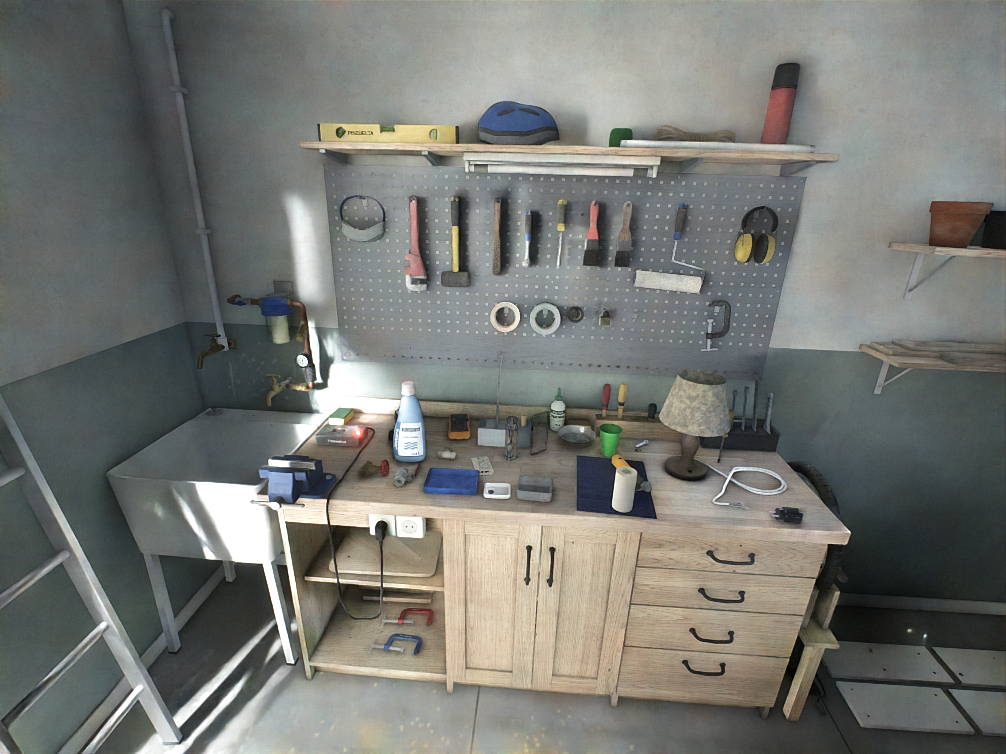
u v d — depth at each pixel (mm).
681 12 1518
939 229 1568
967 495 2035
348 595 2132
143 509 1651
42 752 1464
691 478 1634
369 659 1838
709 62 1560
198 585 2167
